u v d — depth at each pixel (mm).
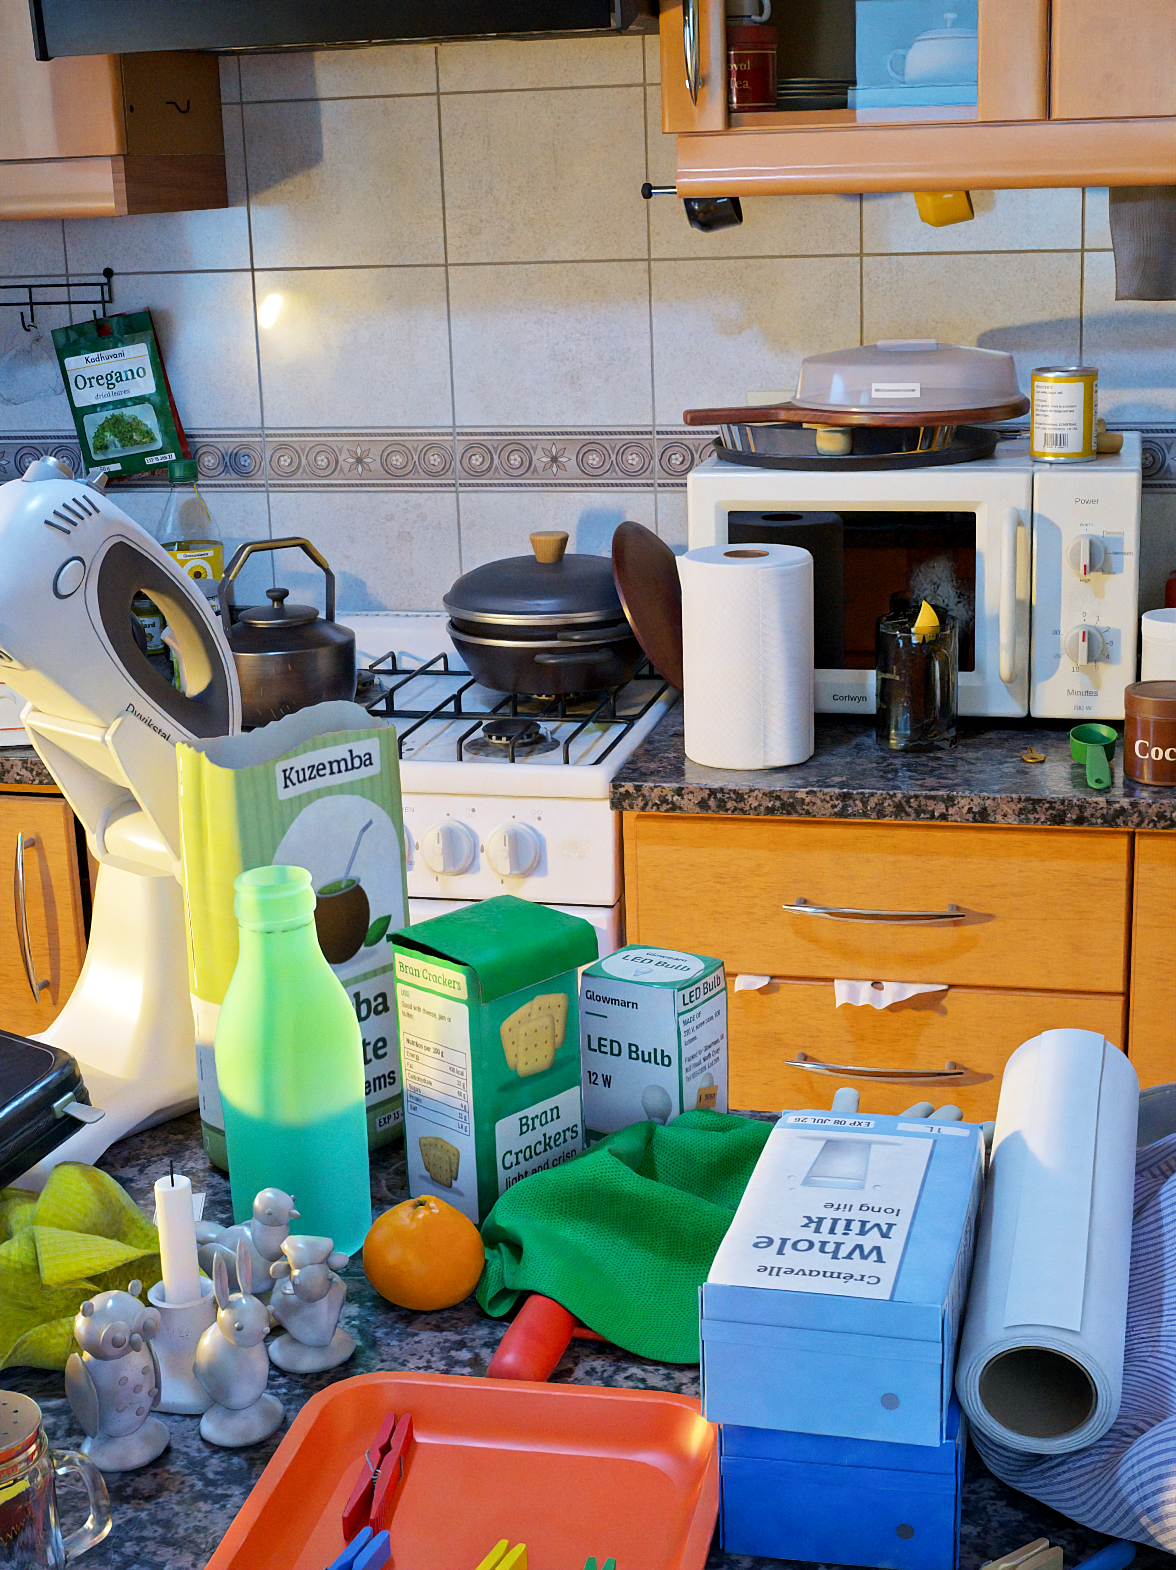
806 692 2212
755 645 2175
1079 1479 876
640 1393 974
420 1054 1180
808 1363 854
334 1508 933
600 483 2731
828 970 2212
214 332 2797
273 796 1186
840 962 2207
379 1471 937
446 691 2660
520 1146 1178
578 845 2276
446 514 2787
